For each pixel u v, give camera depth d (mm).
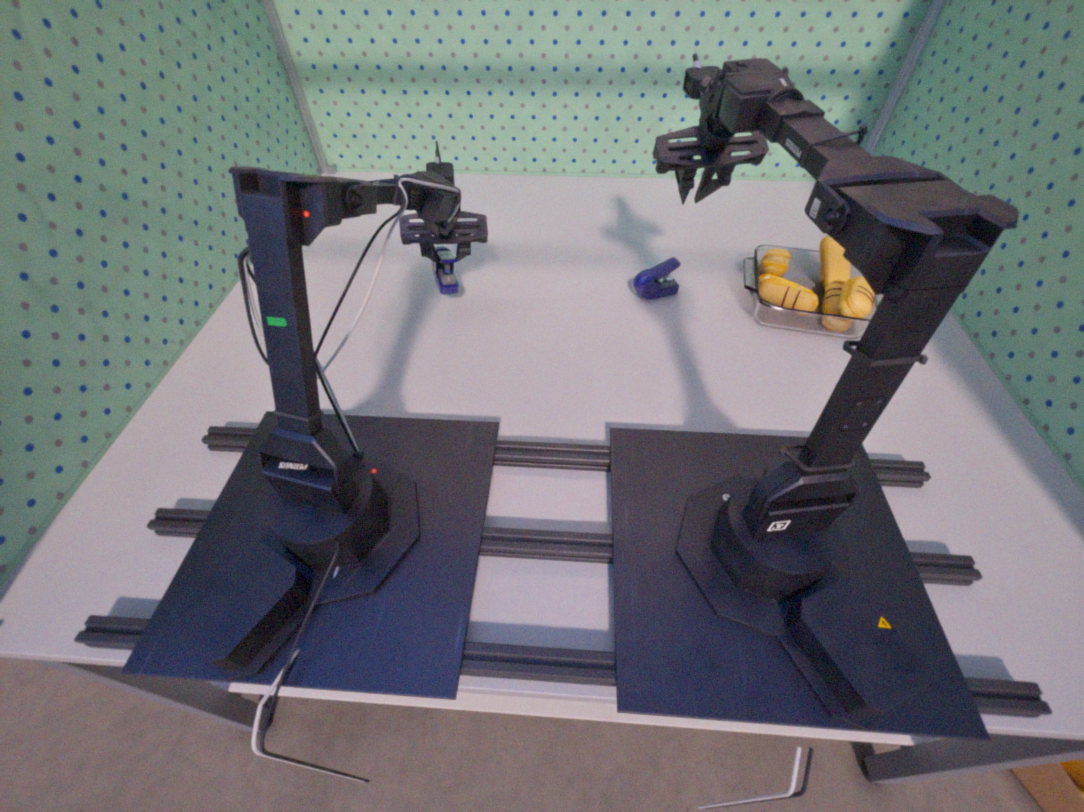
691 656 561
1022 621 617
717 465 728
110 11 774
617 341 957
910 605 595
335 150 1399
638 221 1244
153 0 850
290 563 581
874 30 1114
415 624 587
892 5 1079
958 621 617
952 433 806
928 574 626
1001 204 338
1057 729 543
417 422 786
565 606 634
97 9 753
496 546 656
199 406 860
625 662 558
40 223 686
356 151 1397
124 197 812
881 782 1083
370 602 604
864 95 1210
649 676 549
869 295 909
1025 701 535
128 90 810
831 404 443
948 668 551
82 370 755
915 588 608
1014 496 730
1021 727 545
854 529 660
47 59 686
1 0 629
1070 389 756
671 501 690
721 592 599
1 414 649
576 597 641
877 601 599
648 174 1389
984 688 543
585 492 742
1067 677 576
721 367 909
